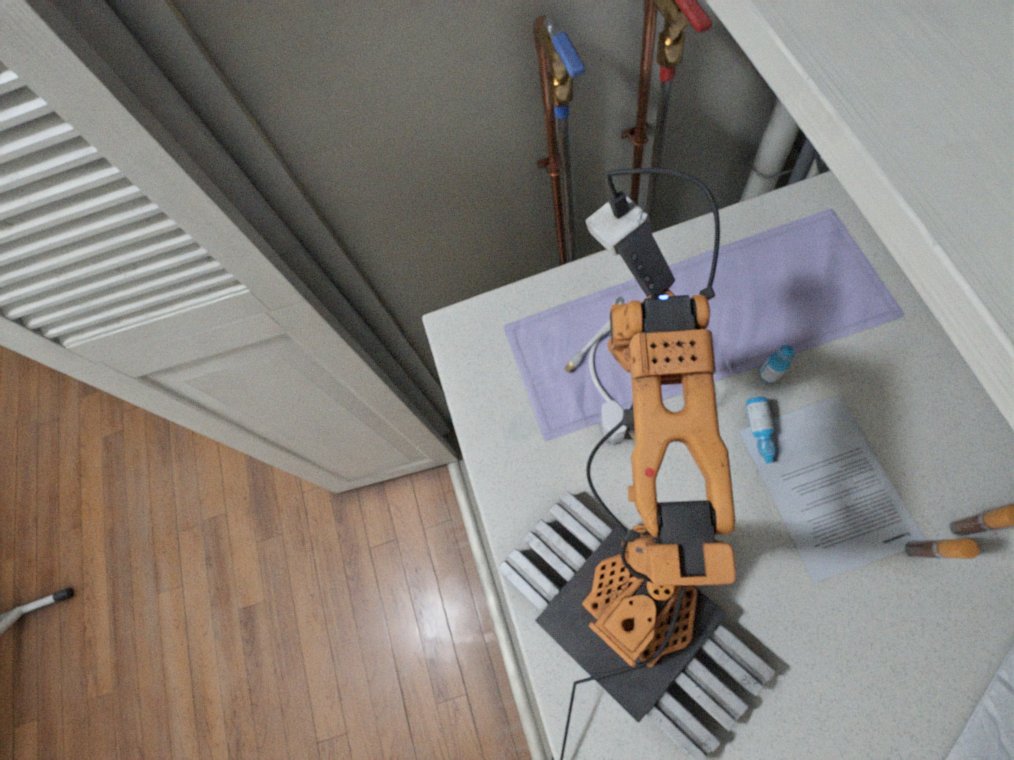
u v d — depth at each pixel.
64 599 1.644
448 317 0.744
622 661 0.540
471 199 0.888
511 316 0.731
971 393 0.611
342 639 1.486
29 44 0.392
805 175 0.870
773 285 0.690
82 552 1.689
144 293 0.681
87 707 1.522
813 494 0.600
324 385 0.996
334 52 0.614
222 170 0.637
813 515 0.592
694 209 1.100
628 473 0.638
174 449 1.764
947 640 0.535
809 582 0.572
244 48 0.579
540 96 0.751
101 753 1.474
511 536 0.634
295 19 0.570
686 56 0.763
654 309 0.363
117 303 0.684
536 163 0.861
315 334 0.833
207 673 1.507
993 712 0.504
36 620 1.634
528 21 0.650
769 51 0.227
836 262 0.688
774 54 0.225
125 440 1.804
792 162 0.986
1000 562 0.550
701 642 0.536
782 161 0.928
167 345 0.771
